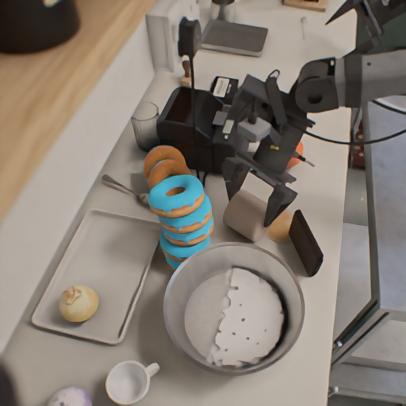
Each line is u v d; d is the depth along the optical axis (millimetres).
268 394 606
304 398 605
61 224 402
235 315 627
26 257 352
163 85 1010
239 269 673
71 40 295
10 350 623
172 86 1009
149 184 745
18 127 240
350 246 1538
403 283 702
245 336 609
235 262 670
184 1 531
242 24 1163
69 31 290
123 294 683
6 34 267
